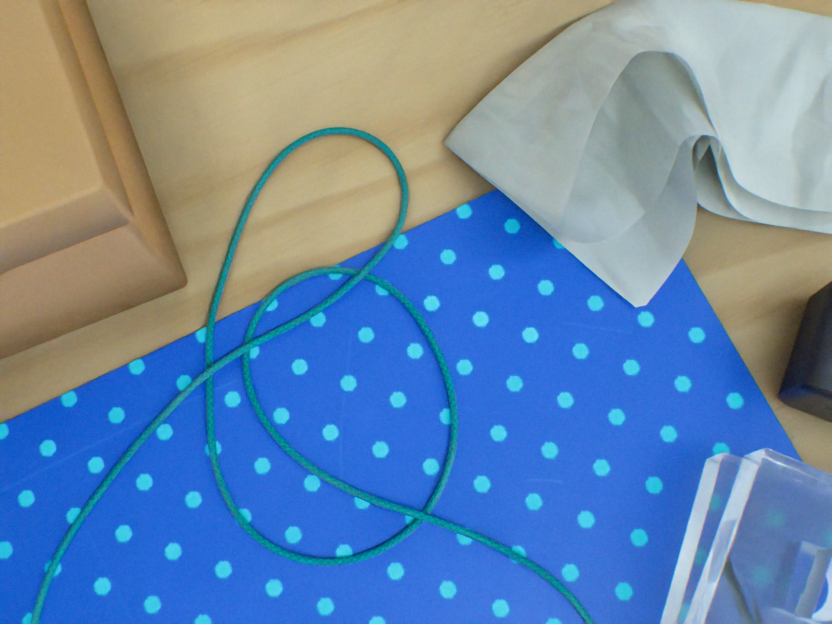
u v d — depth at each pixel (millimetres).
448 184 424
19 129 306
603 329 403
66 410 403
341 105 435
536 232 415
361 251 418
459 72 437
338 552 386
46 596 385
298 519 389
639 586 379
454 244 415
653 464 390
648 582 379
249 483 393
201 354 407
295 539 387
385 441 395
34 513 393
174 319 414
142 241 357
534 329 404
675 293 406
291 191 426
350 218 422
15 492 396
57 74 310
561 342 403
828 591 375
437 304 409
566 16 441
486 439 394
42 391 408
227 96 438
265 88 438
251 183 427
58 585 386
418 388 400
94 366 410
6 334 388
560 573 381
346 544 386
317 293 411
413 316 406
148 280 393
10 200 300
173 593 384
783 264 410
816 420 394
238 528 389
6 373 410
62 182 301
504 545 384
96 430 401
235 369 405
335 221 422
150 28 447
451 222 417
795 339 396
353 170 427
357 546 386
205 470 395
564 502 387
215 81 440
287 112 435
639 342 402
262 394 402
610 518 385
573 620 376
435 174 425
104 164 314
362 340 406
